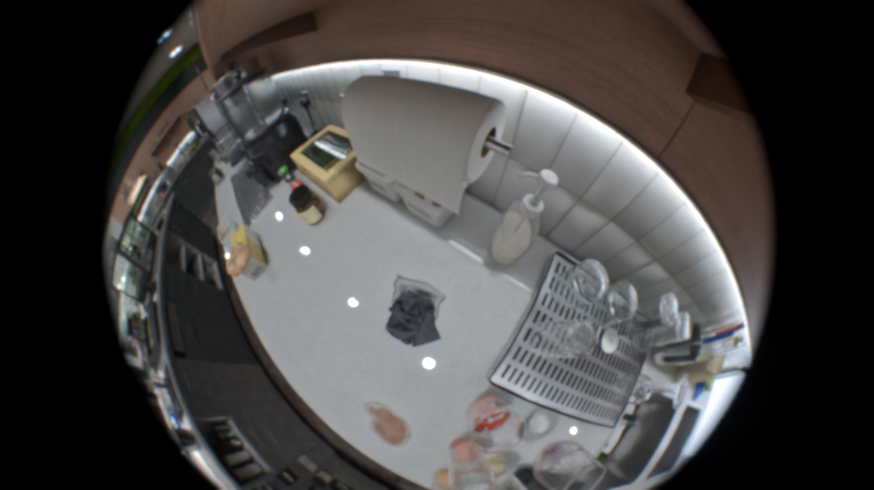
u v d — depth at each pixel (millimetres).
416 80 194
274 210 463
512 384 257
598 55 100
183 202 1254
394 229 425
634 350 244
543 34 120
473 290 361
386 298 354
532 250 397
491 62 188
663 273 211
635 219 214
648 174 155
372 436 216
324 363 285
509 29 136
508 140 290
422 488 538
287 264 383
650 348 244
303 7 127
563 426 205
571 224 327
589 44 97
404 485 549
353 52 271
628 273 291
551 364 267
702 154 62
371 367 290
